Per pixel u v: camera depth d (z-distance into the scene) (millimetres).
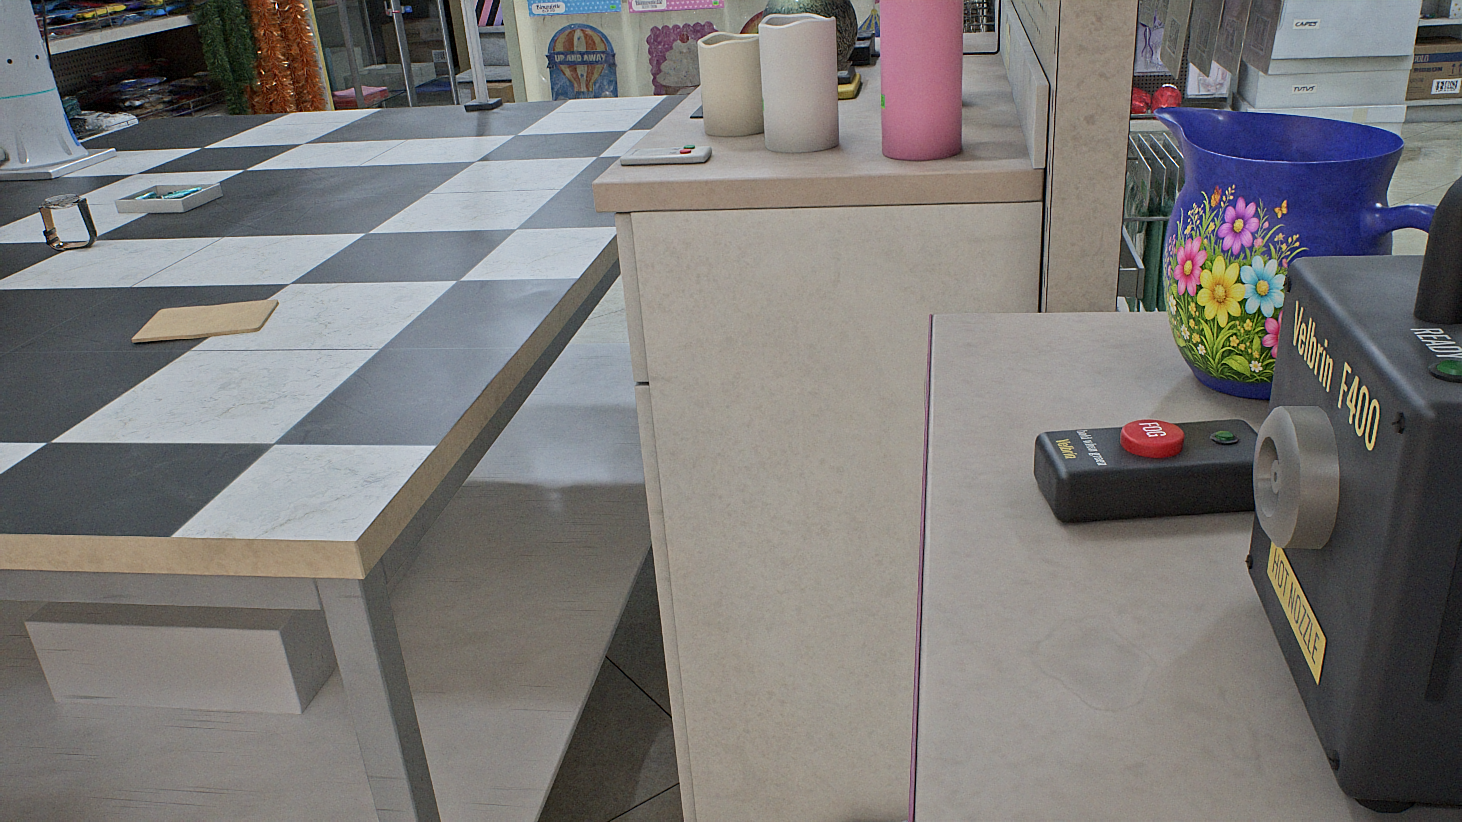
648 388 1186
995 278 1065
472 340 1125
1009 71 1405
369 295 1279
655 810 1590
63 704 1523
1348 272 351
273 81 3933
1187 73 4738
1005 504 493
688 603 1278
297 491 858
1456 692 296
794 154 1136
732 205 1077
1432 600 286
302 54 3961
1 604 1762
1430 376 281
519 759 1364
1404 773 309
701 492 1214
